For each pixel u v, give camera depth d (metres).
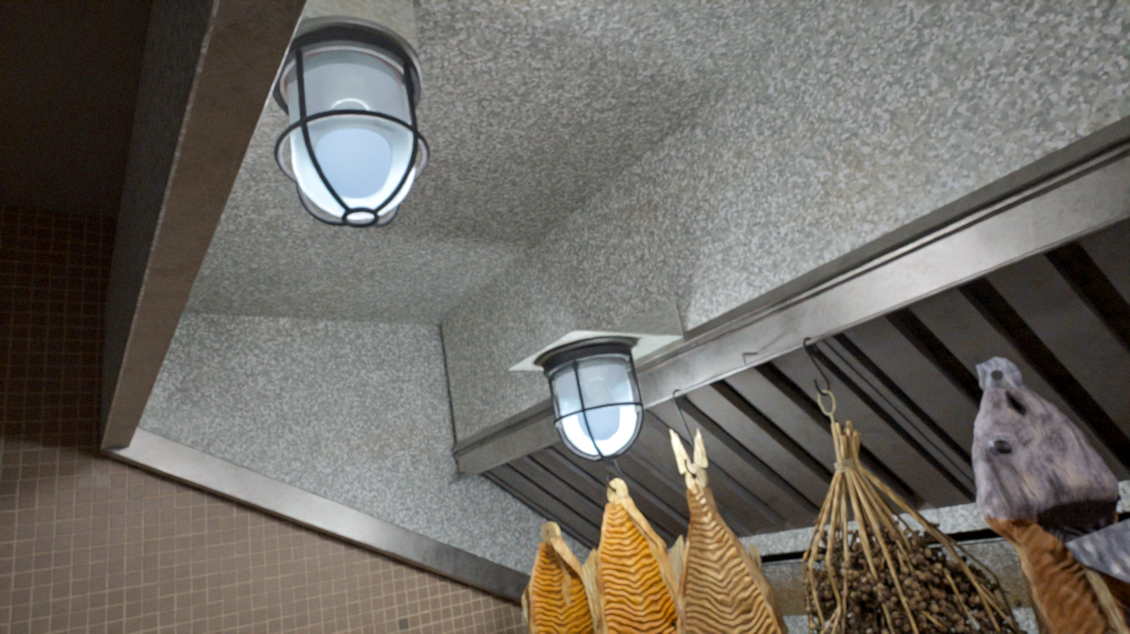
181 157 0.433
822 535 0.710
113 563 1.088
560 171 1.030
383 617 1.303
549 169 1.019
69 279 1.195
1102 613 0.527
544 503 1.489
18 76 0.916
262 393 1.298
